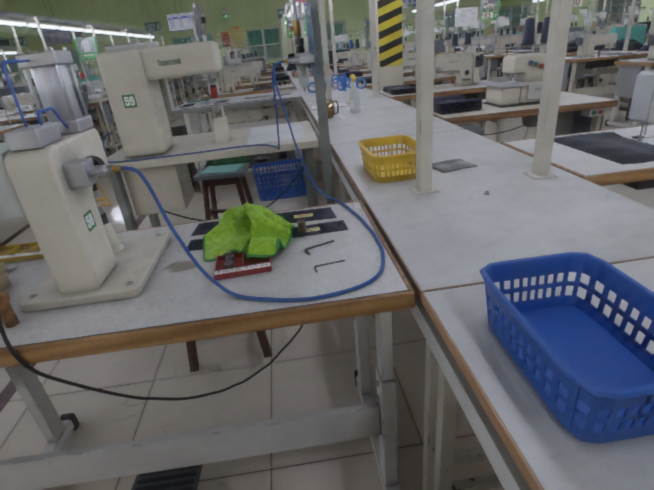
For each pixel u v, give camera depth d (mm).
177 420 1519
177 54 1888
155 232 1152
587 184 1243
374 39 3329
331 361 1731
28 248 1183
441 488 994
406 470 1262
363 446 1352
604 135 1720
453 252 936
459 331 688
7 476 1001
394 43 4019
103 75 1871
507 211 1115
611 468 452
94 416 1570
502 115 2430
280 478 1276
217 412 1537
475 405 621
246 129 2501
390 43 4014
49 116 886
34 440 1488
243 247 1033
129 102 1931
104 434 1488
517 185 1289
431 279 842
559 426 507
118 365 1828
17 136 750
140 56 1868
